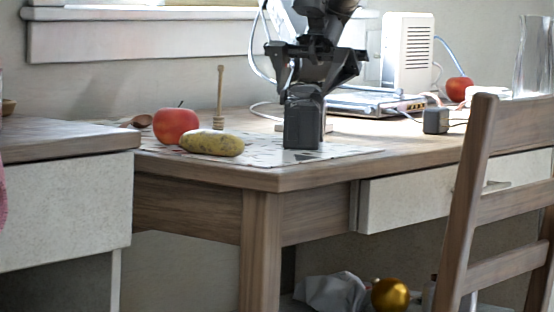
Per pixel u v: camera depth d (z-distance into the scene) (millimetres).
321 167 1955
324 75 2328
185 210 2007
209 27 2676
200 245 2754
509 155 2440
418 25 2948
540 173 2550
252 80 2832
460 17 3514
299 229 1988
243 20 2763
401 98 2689
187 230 2008
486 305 2370
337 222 2068
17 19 2290
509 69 3769
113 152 1846
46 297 1967
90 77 2446
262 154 2038
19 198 1706
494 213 2054
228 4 2733
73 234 1790
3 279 2016
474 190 1953
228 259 2834
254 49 2801
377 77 3213
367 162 2048
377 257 2828
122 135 1834
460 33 3523
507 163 2435
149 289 2641
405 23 2911
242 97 2811
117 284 1901
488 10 3633
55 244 1766
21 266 1721
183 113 2077
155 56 2558
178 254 2701
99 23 2428
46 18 2291
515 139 2050
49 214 1751
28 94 2329
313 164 1976
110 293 1894
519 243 2640
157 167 1992
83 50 2403
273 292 1946
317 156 2043
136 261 2602
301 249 2937
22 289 1994
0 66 2271
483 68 3646
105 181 1829
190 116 2080
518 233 2639
